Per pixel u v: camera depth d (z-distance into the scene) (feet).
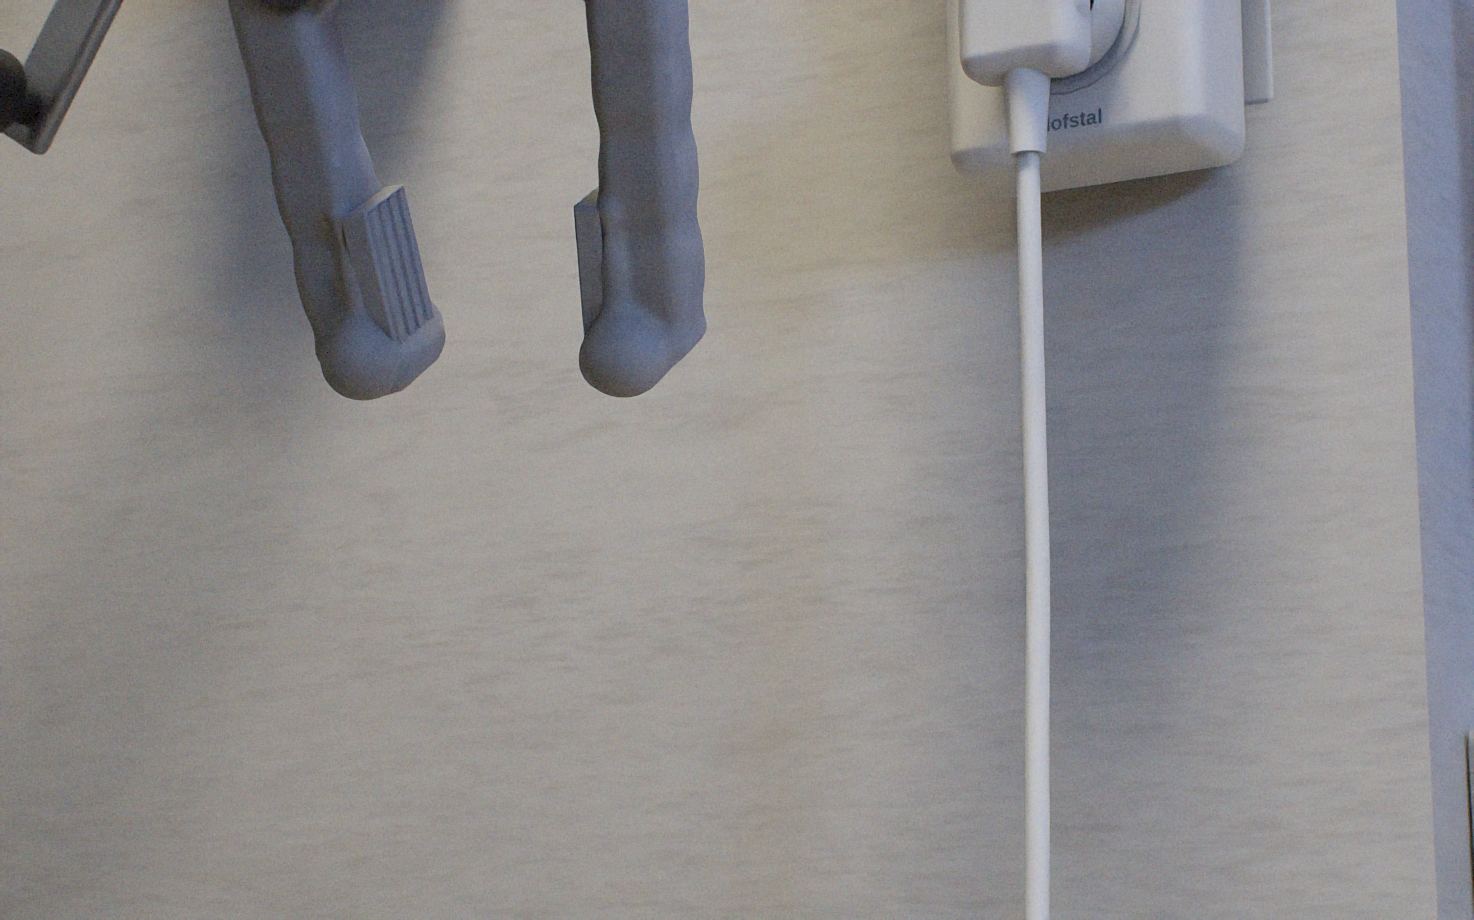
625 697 2.900
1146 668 2.636
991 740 2.699
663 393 2.934
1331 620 2.558
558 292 3.016
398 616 3.052
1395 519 2.544
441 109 3.128
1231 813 2.575
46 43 3.090
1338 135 2.626
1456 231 2.709
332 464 3.125
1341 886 2.517
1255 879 2.555
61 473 3.313
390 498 3.081
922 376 2.794
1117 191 2.724
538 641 2.961
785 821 2.791
